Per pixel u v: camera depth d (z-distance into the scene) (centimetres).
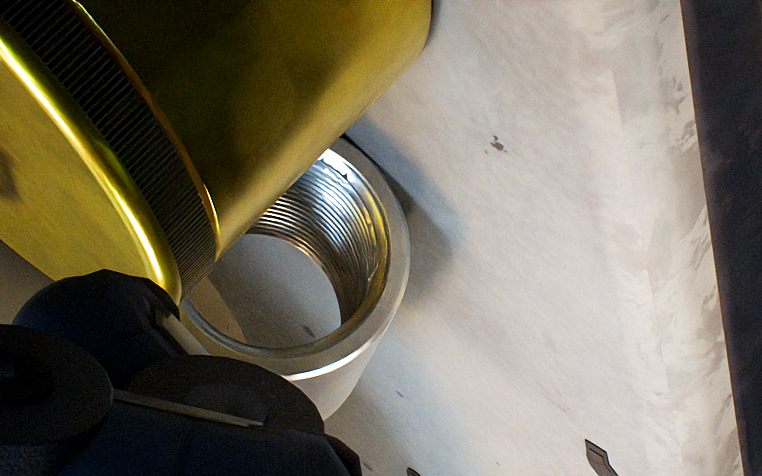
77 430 16.1
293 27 24.1
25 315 20.0
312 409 19.0
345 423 43.3
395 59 26.1
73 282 20.1
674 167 26.7
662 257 27.9
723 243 28.7
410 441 40.9
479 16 25.6
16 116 23.6
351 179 31.5
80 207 24.5
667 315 28.9
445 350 35.5
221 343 30.3
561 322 30.9
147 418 16.5
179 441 16.4
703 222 28.1
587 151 26.2
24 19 22.3
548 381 33.0
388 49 25.7
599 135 25.8
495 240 30.4
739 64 26.4
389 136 30.4
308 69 24.5
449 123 28.6
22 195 26.1
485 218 30.1
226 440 16.5
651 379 30.3
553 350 31.9
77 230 25.4
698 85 26.0
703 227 28.1
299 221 34.2
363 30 25.0
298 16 24.1
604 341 30.2
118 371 19.1
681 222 27.6
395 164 31.1
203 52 23.4
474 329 33.7
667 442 31.7
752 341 31.1
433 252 32.6
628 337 29.6
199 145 23.7
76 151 22.9
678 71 25.5
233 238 25.7
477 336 33.9
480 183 29.3
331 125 25.7
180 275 24.7
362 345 30.6
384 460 43.2
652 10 24.3
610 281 28.6
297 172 26.0
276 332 42.1
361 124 30.9
